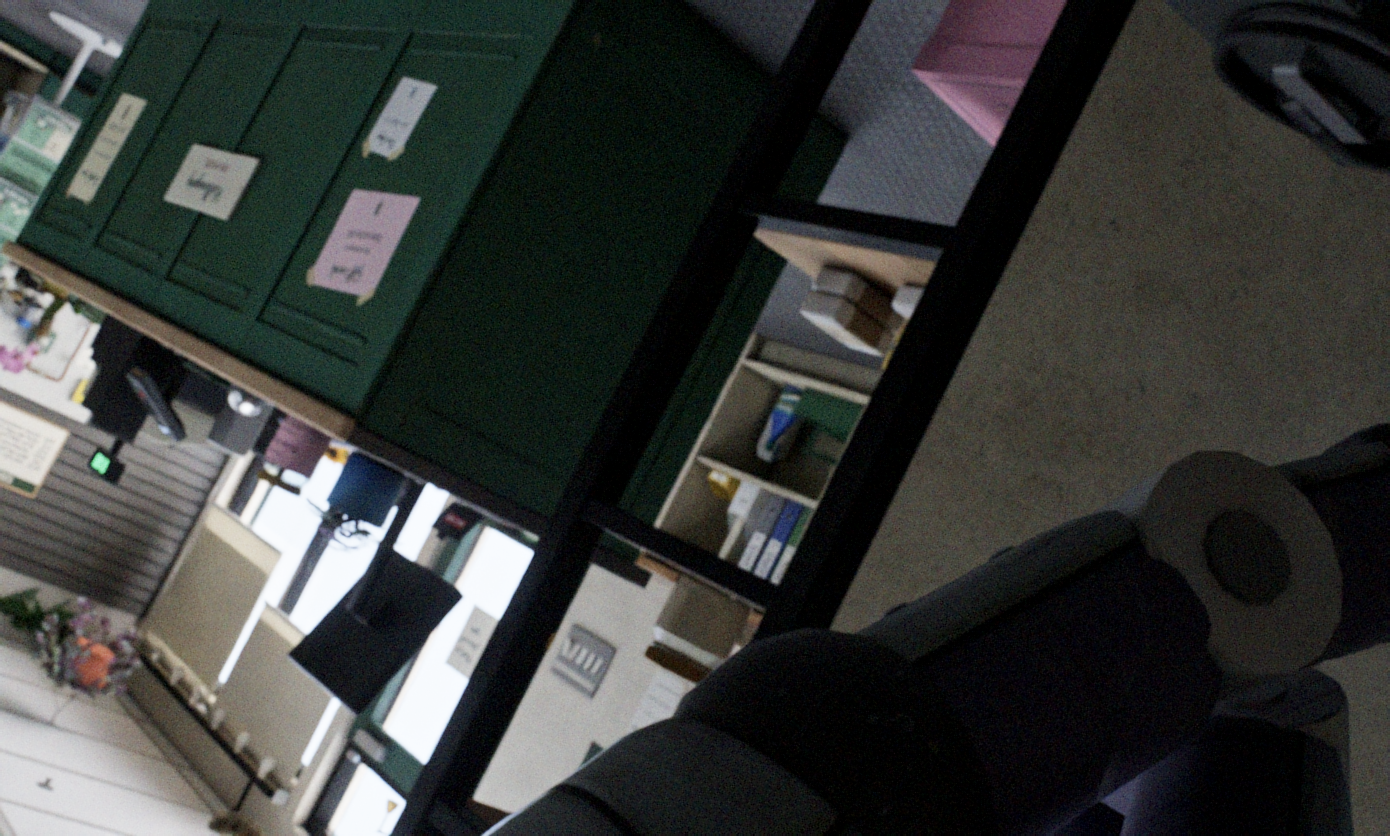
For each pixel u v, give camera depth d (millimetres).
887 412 1347
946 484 1390
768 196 1596
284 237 3075
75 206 4091
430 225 2694
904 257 1479
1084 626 108
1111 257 1454
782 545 5203
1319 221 1625
